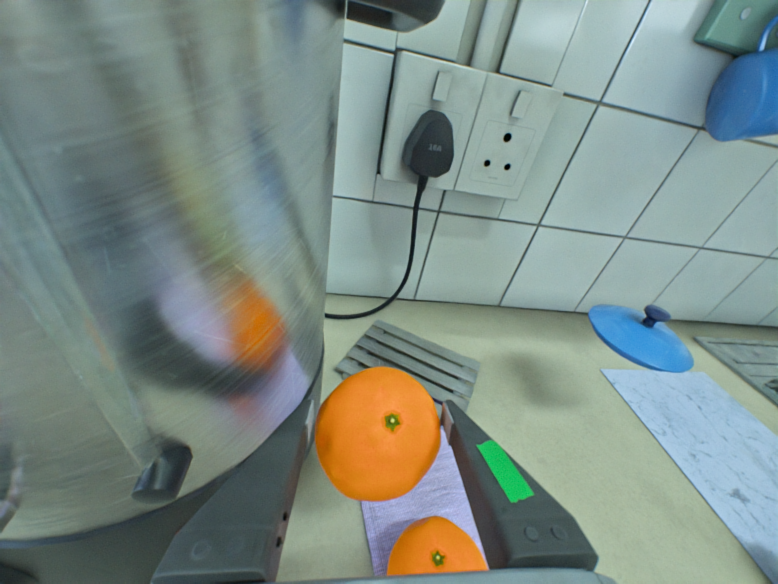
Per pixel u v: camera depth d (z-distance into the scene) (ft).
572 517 0.359
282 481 0.379
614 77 1.110
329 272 1.467
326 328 1.355
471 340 1.471
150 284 0.287
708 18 1.016
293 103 0.322
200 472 0.487
